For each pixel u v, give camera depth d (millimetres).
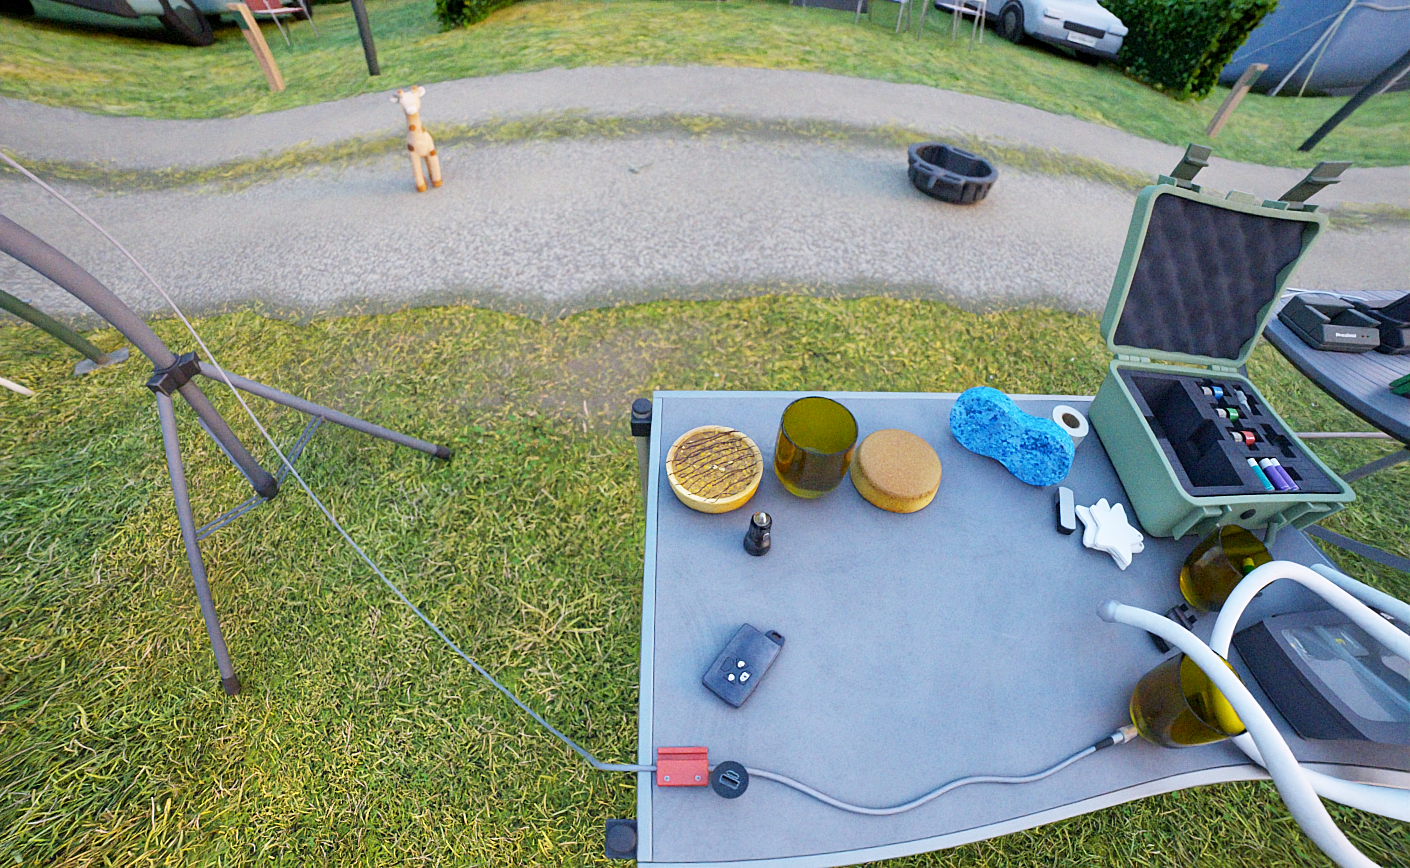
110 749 787
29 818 743
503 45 4534
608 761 895
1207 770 376
